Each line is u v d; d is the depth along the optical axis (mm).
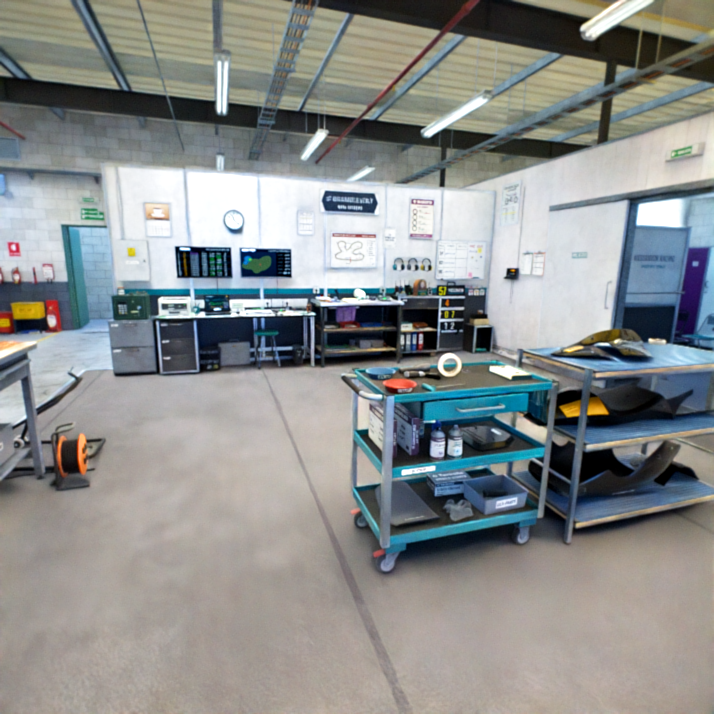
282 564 2053
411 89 6977
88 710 1374
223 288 6000
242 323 6172
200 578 1955
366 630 1688
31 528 2304
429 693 1442
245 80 6710
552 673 1519
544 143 9175
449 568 2040
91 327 9354
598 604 1833
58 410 4129
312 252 6268
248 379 5320
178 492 2684
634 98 7228
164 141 8763
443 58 5578
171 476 2883
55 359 6269
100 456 3166
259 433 3633
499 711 1387
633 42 4925
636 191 4552
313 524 2371
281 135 9397
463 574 2002
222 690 1444
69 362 6094
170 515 2439
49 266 8559
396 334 6540
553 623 1733
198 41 5552
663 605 1832
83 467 2750
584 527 2376
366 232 6448
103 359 6308
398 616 1757
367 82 6746
